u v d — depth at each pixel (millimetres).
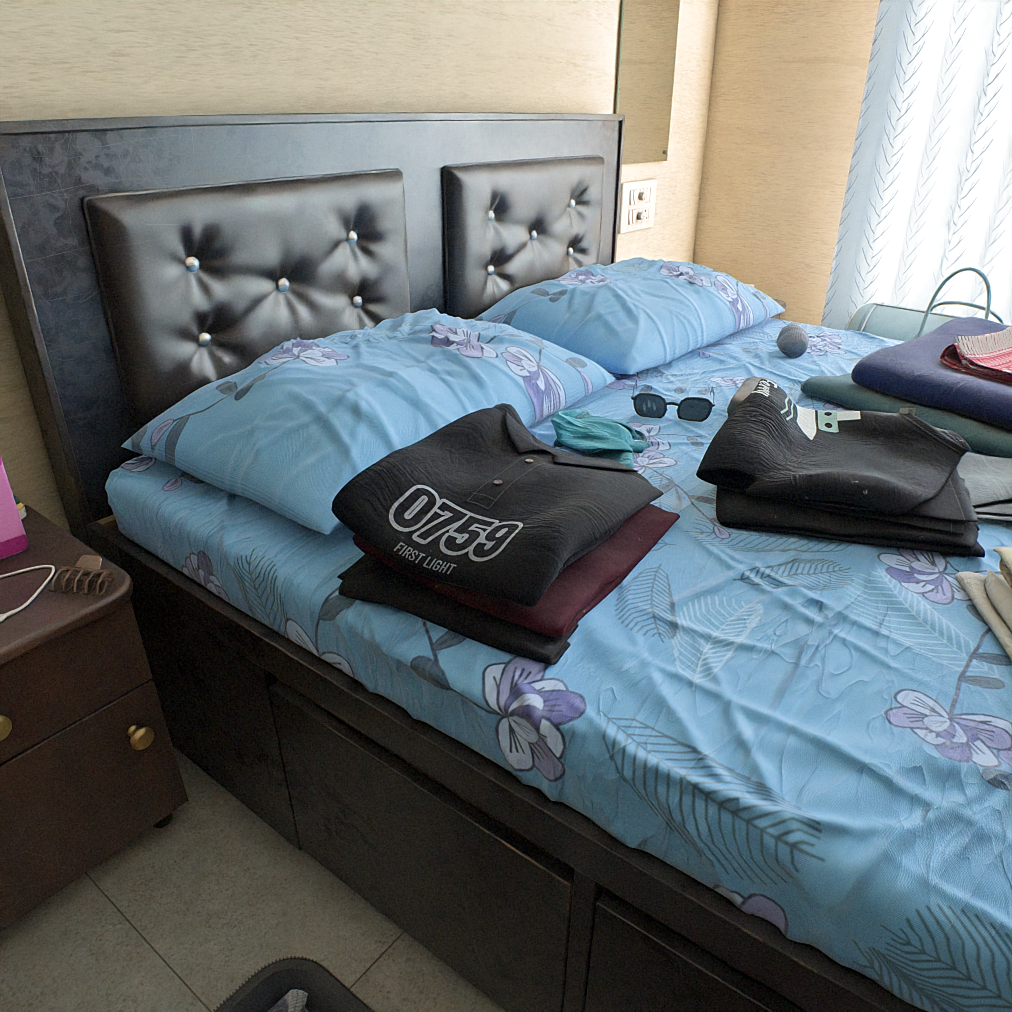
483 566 738
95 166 1020
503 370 1165
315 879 1068
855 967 552
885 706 676
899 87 2122
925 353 1384
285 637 928
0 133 910
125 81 1084
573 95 1947
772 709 670
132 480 1073
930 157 2094
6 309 1049
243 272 1221
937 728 649
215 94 1199
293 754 986
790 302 2641
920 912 507
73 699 924
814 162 2424
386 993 926
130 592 938
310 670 867
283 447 951
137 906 1021
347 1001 809
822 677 712
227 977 938
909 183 2206
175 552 1015
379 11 1400
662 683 700
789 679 704
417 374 1086
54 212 996
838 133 2348
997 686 699
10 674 850
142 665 992
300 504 904
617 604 815
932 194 2112
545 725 671
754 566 876
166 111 1146
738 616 796
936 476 981
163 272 1110
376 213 1405
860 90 2266
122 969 941
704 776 608
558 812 690
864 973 549
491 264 1744
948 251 2200
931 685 699
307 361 1080
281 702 948
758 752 624
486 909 828
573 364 1299
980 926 491
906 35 2057
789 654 741
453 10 1542
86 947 965
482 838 776
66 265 1029
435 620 769
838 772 605
